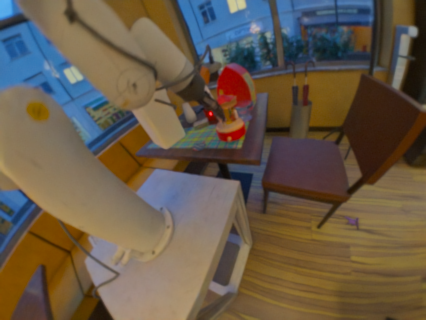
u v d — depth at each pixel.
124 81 0.119
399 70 0.392
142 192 0.345
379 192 0.561
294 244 0.635
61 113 0.094
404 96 0.134
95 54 0.085
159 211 0.259
